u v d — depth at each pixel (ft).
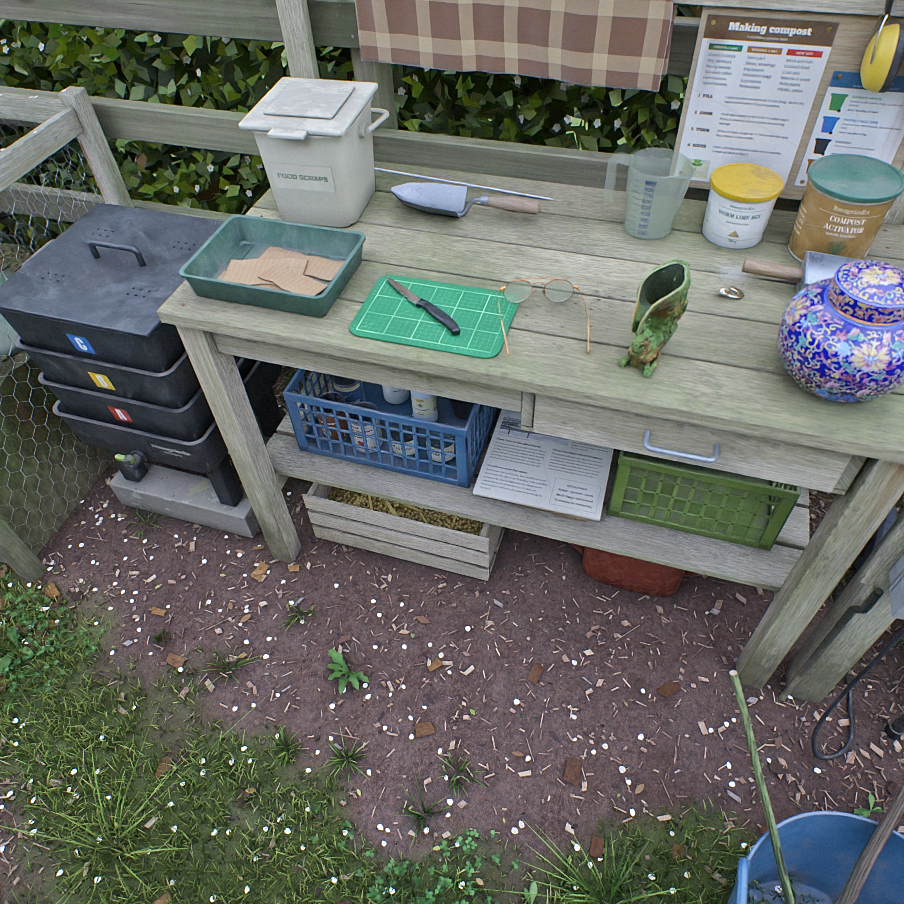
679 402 3.588
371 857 4.720
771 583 4.838
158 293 4.929
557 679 5.588
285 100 4.433
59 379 5.474
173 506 6.570
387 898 4.672
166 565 6.428
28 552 6.195
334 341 4.008
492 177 5.134
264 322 4.145
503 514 5.305
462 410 5.820
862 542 3.946
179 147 7.646
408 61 4.628
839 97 4.096
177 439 5.502
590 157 5.049
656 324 3.666
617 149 5.905
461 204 4.827
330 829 4.953
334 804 5.057
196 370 4.682
